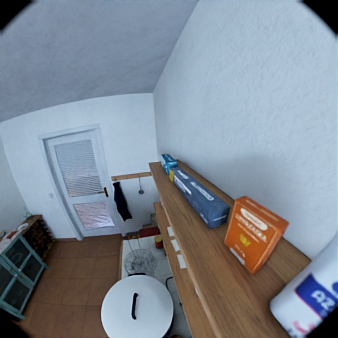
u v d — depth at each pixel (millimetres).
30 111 1133
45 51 366
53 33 284
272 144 204
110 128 1565
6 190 1161
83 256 1660
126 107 1527
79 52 475
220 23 222
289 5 72
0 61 263
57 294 979
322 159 116
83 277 1307
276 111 179
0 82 396
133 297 372
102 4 232
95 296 1082
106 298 385
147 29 410
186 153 692
